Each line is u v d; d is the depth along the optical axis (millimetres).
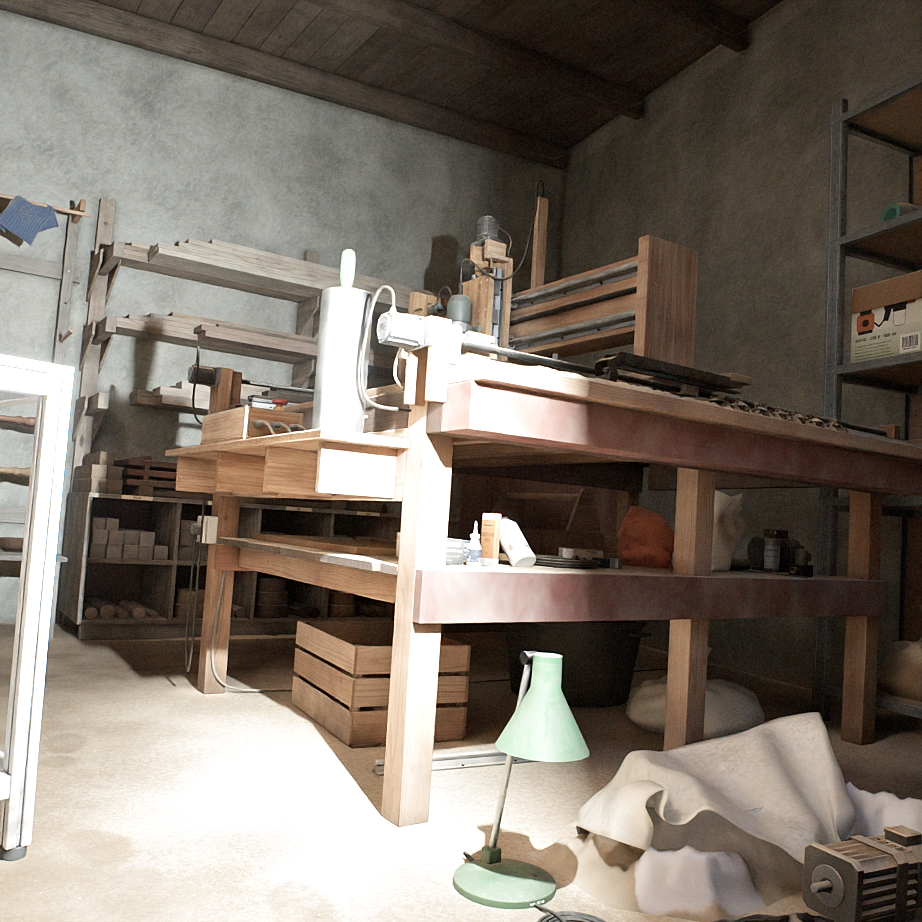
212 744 2080
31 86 3891
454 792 1835
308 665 2453
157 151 4215
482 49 4248
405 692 1624
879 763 2297
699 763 1681
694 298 2168
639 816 1350
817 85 3692
